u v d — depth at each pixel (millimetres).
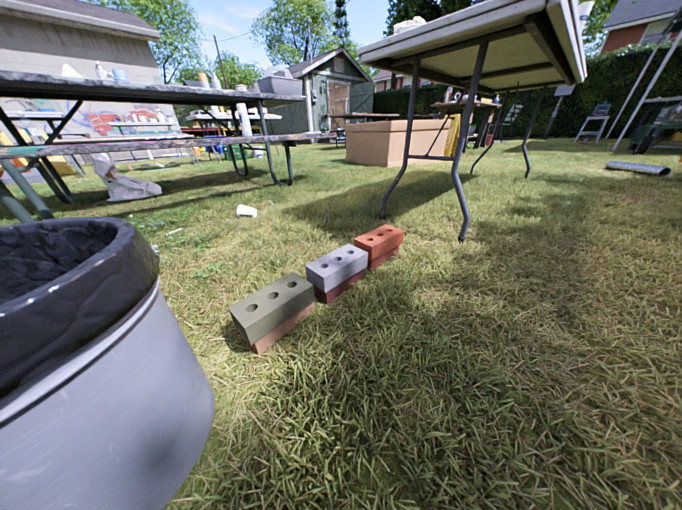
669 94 4477
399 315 594
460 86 1372
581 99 5292
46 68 4499
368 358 486
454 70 1121
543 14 558
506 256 854
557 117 5669
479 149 3901
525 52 884
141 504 277
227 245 1025
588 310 599
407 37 686
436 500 283
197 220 1288
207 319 620
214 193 1798
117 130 5451
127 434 240
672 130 4594
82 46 4701
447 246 942
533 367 466
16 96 1207
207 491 322
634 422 362
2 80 1002
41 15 4132
